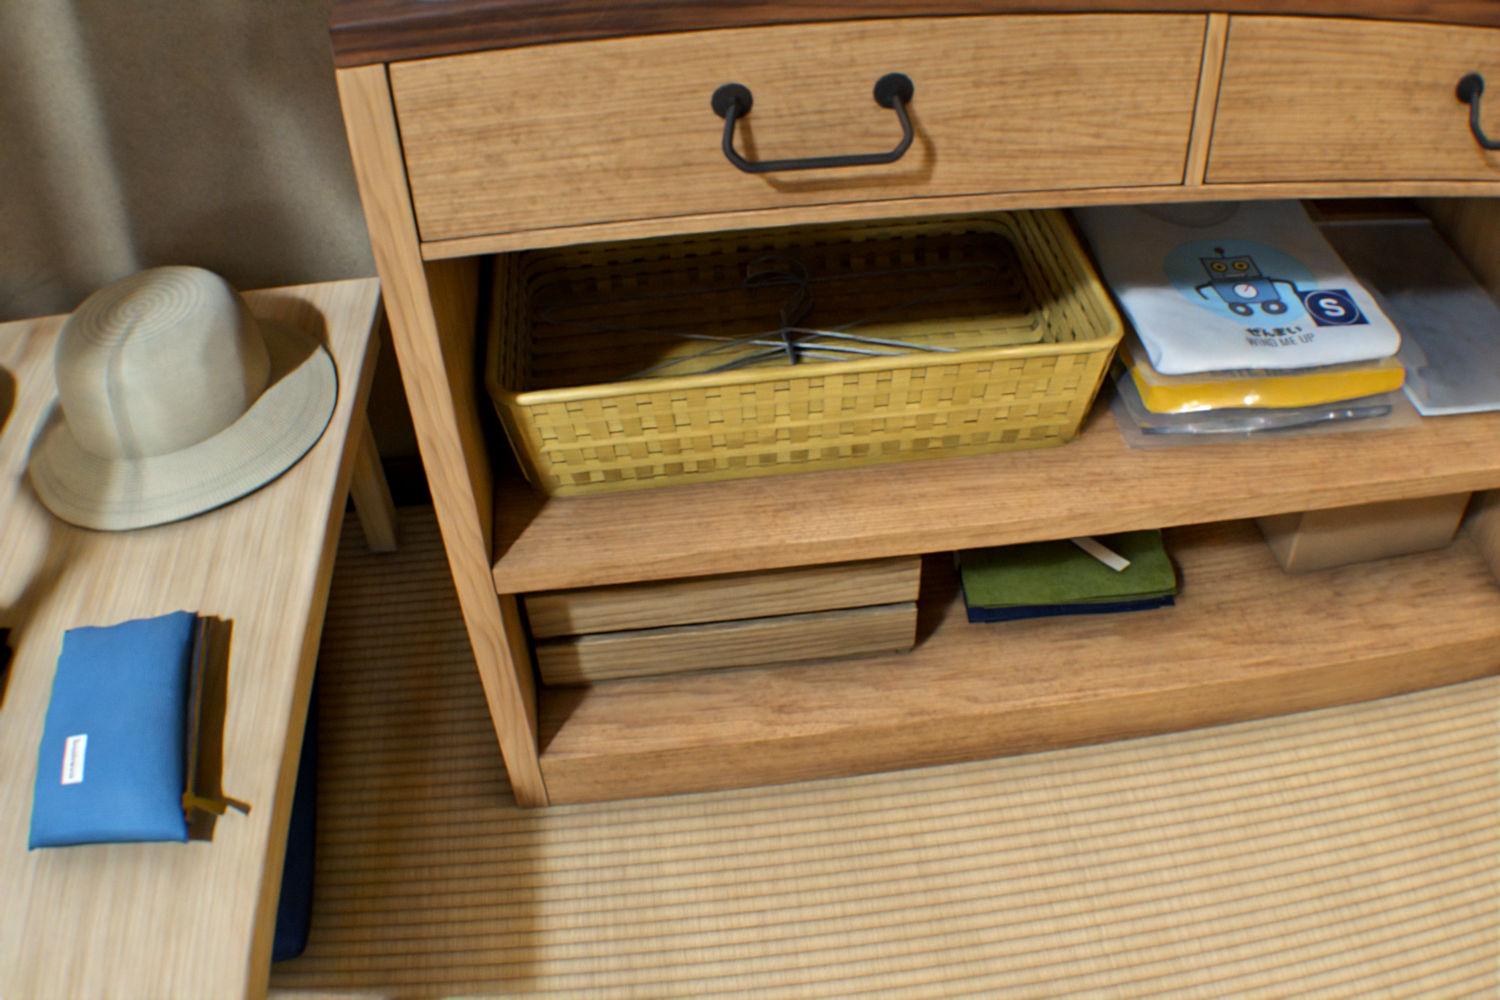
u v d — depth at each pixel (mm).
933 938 1058
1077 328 1047
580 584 974
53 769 765
